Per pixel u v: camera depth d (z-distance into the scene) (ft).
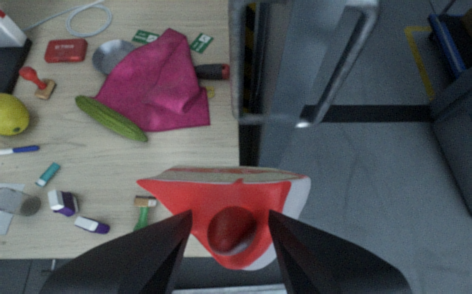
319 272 0.255
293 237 0.331
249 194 0.464
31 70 1.690
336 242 0.300
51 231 1.513
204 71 1.878
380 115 4.912
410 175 4.444
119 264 0.240
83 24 2.175
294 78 0.894
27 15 2.213
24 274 3.770
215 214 0.468
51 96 1.885
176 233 0.367
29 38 2.108
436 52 5.565
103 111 1.694
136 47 2.077
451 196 4.305
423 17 5.990
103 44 1.994
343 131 4.765
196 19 2.208
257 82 3.882
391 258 3.915
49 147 1.724
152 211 1.567
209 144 1.745
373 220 4.137
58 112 1.832
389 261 3.898
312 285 0.345
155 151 1.721
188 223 0.434
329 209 4.200
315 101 5.016
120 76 1.884
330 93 1.193
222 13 2.240
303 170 4.458
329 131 4.761
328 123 4.827
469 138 4.041
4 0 2.287
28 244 1.483
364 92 5.116
